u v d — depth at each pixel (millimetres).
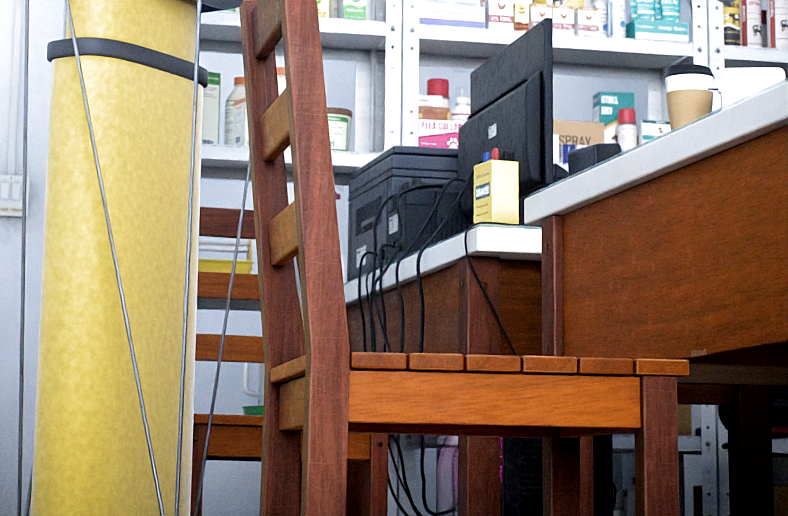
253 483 6002
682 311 2590
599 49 4920
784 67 5218
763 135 2386
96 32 3303
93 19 3308
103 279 3222
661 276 2666
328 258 2261
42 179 6041
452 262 3679
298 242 2286
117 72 3297
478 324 3552
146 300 3294
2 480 5849
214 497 5970
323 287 2253
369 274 4449
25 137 3298
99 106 3268
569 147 4865
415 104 4789
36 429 3195
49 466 3161
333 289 2255
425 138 4798
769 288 2345
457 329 3657
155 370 3296
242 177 4967
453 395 2252
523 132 3706
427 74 6366
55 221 3245
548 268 3067
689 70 2747
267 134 2534
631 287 2768
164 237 3350
